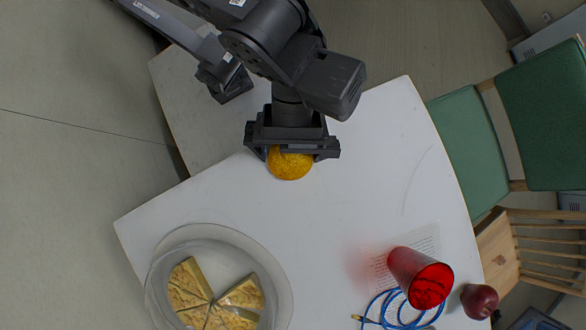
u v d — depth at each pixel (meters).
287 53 0.221
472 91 0.653
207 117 0.549
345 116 0.258
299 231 0.392
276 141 0.310
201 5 0.166
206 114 0.549
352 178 0.395
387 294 0.386
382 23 1.155
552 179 0.434
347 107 0.226
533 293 1.084
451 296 0.385
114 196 0.462
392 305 0.385
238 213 0.393
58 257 0.234
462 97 0.649
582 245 1.044
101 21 0.578
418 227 0.391
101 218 0.389
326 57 0.218
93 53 0.513
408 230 0.391
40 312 0.142
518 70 0.450
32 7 0.216
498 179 0.640
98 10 0.559
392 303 0.385
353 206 0.393
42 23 0.269
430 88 1.140
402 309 0.384
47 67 0.304
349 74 0.205
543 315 0.875
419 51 1.149
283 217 0.393
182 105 0.551
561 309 0.922
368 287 0.388
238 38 0.168
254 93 0.551
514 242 0.658
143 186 0.604
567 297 0.958
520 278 0.639
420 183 0.394
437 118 0.646
